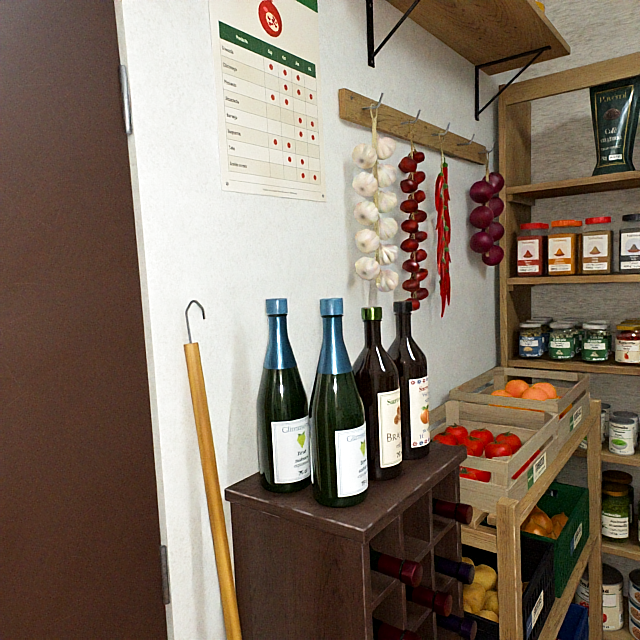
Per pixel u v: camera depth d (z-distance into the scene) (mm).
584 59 2012
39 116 669
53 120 682
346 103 1151
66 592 712
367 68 1252
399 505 829
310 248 1095
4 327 641
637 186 1908
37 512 678
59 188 690
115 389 759
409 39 1412
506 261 1945
